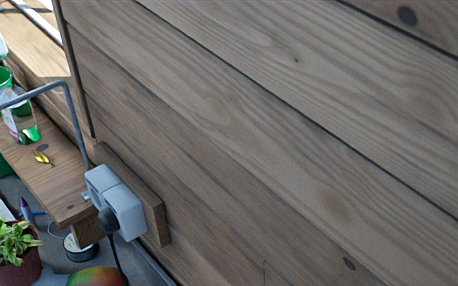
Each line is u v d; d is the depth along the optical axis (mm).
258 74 701
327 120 635
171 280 1265
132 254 1380
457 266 571
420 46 500
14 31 1582
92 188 1231
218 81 779
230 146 829
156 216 1137
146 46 905
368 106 576
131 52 958
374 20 530
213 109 822
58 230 1503
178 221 1115
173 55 848
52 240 1481
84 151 1245
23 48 1520
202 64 794
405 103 536
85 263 1424
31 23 1606
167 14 813
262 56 679
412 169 565
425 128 530
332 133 650
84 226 1309
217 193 929
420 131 536
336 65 587
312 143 673
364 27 536
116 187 1184
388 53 527
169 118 952
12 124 1402
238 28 693
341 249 725
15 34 1571
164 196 1118
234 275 1013
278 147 732
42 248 1466
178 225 1124
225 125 815
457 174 523
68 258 1435
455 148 512
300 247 796
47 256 1447
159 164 1071
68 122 1413
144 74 954
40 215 1543
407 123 545
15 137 1427
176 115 930
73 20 1102
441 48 484
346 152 633
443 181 540
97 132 1273
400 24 502
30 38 1552
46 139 1450
